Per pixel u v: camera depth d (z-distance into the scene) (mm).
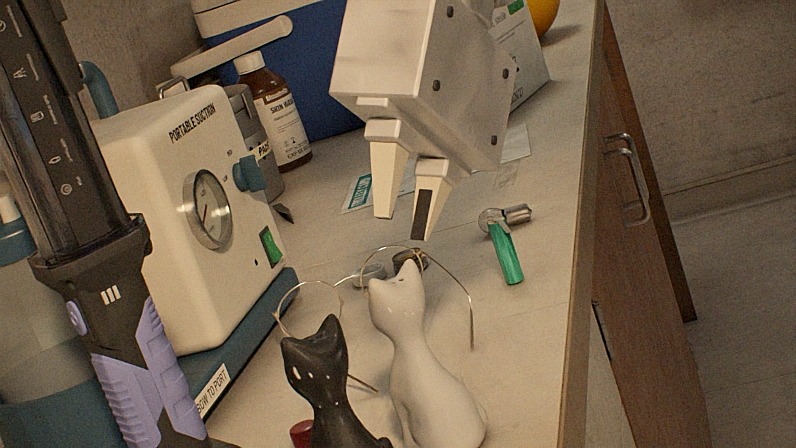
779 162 3577
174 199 909
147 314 696
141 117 980
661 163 3640
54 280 665
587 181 1180
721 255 3339
